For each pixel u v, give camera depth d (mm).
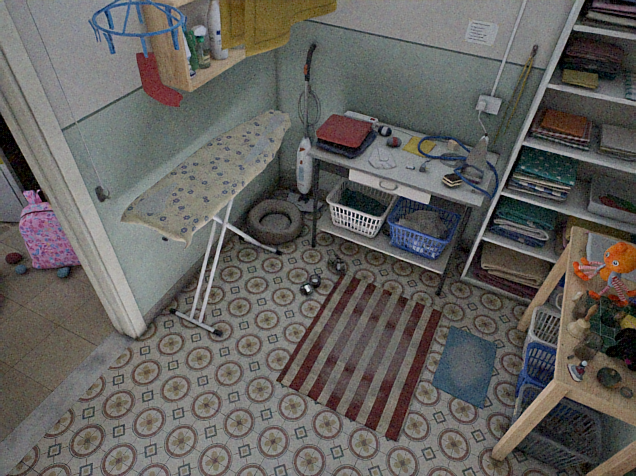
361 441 2151
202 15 2105
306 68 2643
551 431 2199
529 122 2051
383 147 2573
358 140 2392
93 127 1764
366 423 2205
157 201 2024
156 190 2080
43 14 1447
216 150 2335
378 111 2754
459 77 2402
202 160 2266
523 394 2260
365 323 2637
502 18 2139
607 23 1729
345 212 2917
